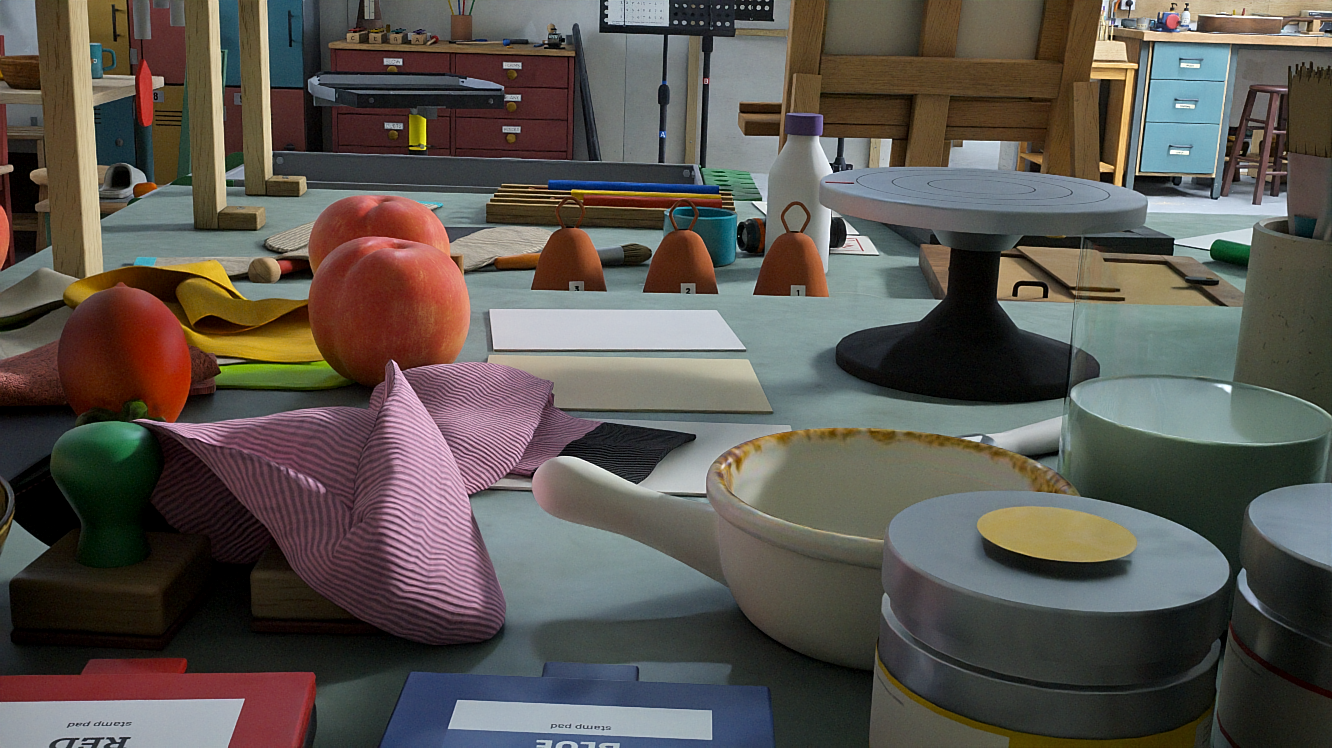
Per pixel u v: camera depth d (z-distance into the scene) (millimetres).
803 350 912
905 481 575
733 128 5891
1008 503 425
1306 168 641
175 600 499
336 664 486
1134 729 363
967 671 368
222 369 817
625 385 815
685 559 534
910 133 2257
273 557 512
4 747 389
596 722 413
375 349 766
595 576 563
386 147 5401
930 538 396
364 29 5563
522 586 552
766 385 832
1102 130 8597
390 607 481
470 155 5422
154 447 498
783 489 565
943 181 878
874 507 578
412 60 5328
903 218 793
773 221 1361
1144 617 355
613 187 1707
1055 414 796
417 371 730
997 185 869
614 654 500
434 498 501
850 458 575
